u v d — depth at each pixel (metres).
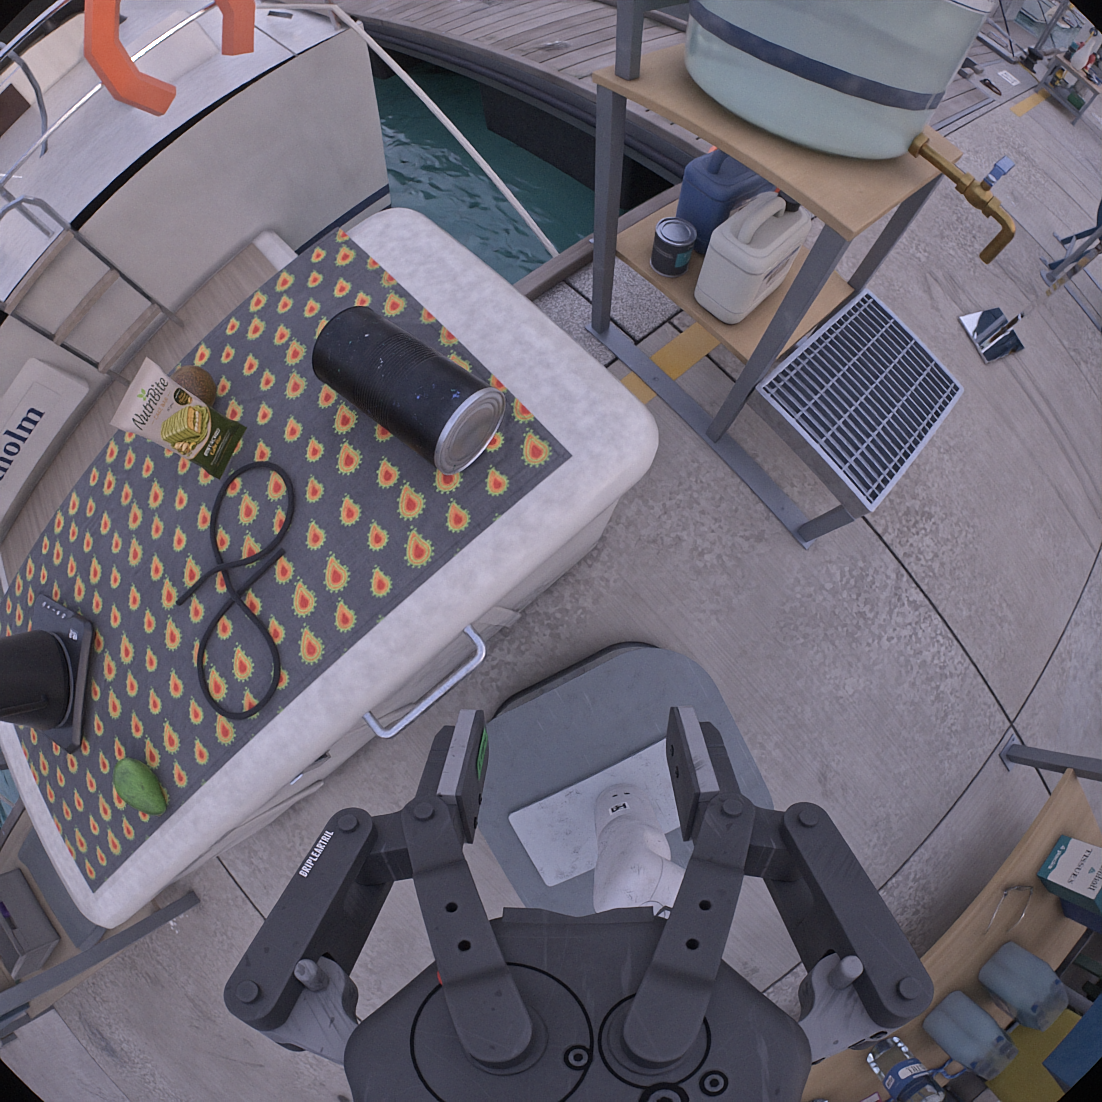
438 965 0.067
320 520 0.526
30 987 0.365
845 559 1.082
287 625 0.506
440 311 0.570
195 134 0.945
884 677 1.022
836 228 0.462
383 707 0.721
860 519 1.097
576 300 1.250
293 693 0.491
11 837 0.877
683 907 0.077
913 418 0.843
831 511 0.948
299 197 1.531
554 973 0.070
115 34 0.480
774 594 1.078
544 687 0.987
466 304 0.570
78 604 0.529
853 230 0.445
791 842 0.093
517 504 0.517
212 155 1.064
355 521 0.523
